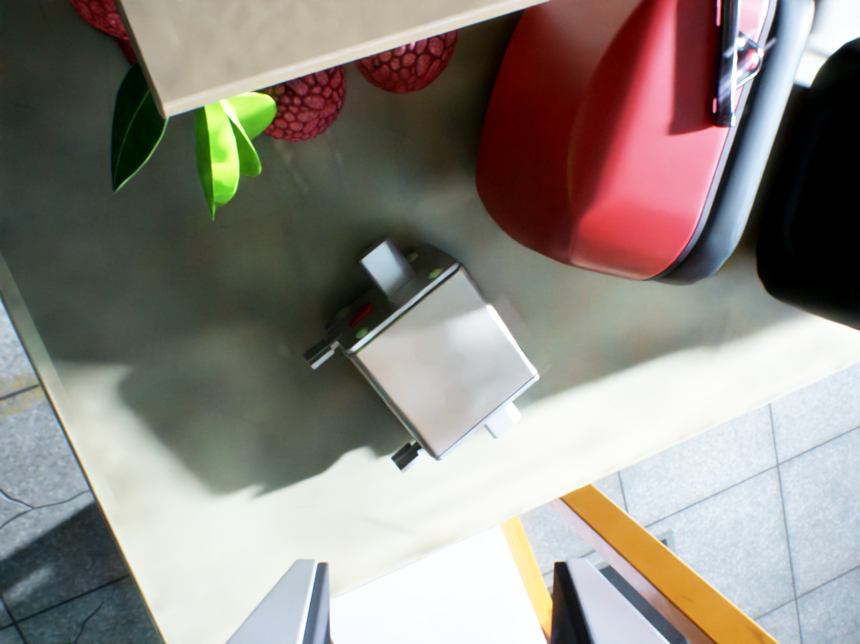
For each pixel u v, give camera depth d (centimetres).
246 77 10.0
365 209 29.9
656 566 74.4
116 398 28.9
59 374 28.1
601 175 23.8
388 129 29.4
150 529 30.5
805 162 32.9
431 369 29.0
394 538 33.8
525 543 125.2
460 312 28.8
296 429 31.2
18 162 26.0
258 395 30.4
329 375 31.1
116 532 30.1
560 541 153.2
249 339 29.8
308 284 29.9
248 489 31.2
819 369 38.5
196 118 21.1
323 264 29.9
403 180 30.0
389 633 107.7
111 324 28.2
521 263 32.4
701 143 24.4
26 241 26.7
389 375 28.6
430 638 109.9
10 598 124.1
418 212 30.5
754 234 35.5
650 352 35.3
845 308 30.0
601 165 23.7
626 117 23.5
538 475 35.1
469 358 29.4
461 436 30.1
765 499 166.4
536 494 35.4
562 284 33.2
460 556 108.1
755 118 24.9
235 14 10.2
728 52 23.3
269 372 30.3
